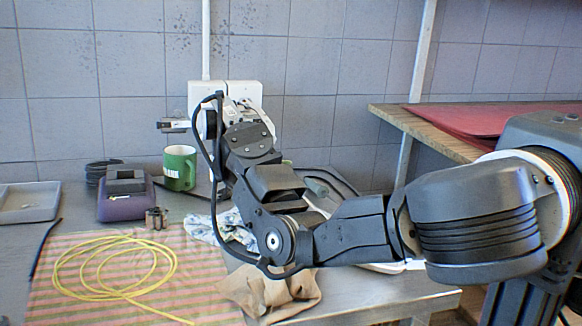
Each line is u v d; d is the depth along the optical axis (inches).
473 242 14.30
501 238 14.12
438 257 15.18
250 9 44.12
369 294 31.42
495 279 14.09
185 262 33.22
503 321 21.31
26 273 30.77
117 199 37.75
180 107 45.47
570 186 16.20
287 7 45.20
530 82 58.80
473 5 51.88
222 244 22.93
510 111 52.30
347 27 47.99
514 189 14.17
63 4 38.93
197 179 46.73
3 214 35.69
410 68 52.29
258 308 28.88
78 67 41.14
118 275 31.24
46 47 39.72
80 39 40.35
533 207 15.32
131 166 41.87
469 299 45.27
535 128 18.13
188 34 43.14
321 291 31.35
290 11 45.44
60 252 33.21
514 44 55.75
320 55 48.19
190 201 42.17
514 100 59.05
